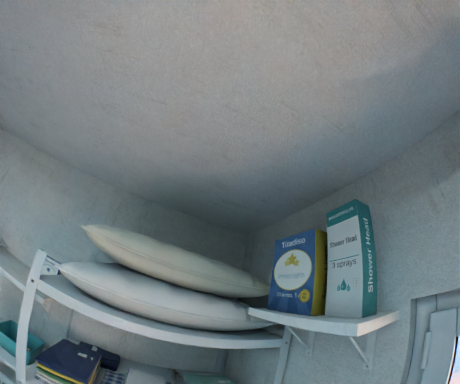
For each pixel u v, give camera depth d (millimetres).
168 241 835
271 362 418
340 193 518
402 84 216
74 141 568
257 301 672
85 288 304
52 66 285
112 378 280
